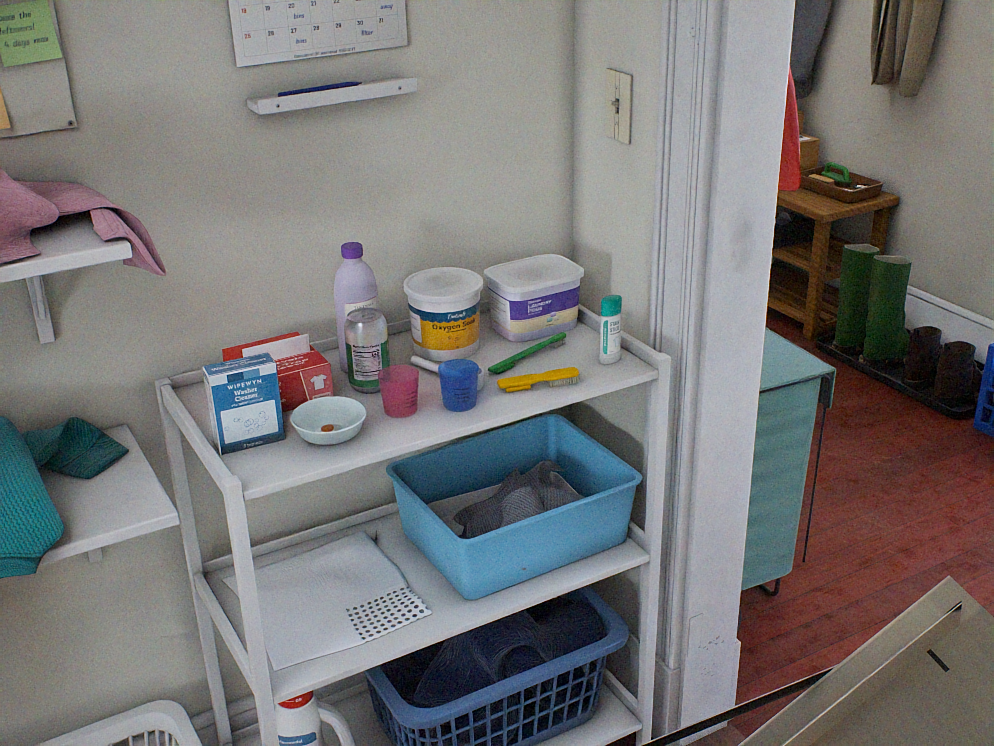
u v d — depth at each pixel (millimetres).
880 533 2900
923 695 1179
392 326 1972
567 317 1962
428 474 2070
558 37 1960
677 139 1770
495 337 1959
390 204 1923
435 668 2078
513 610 1882
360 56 1796
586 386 1791
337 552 2007
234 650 1781
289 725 1916
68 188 1570
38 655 1922
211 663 2040
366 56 1801
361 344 1738
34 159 1614
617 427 2167
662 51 1740
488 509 2037
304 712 1916
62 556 1543
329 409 1700
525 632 2026
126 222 1507
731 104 1689
